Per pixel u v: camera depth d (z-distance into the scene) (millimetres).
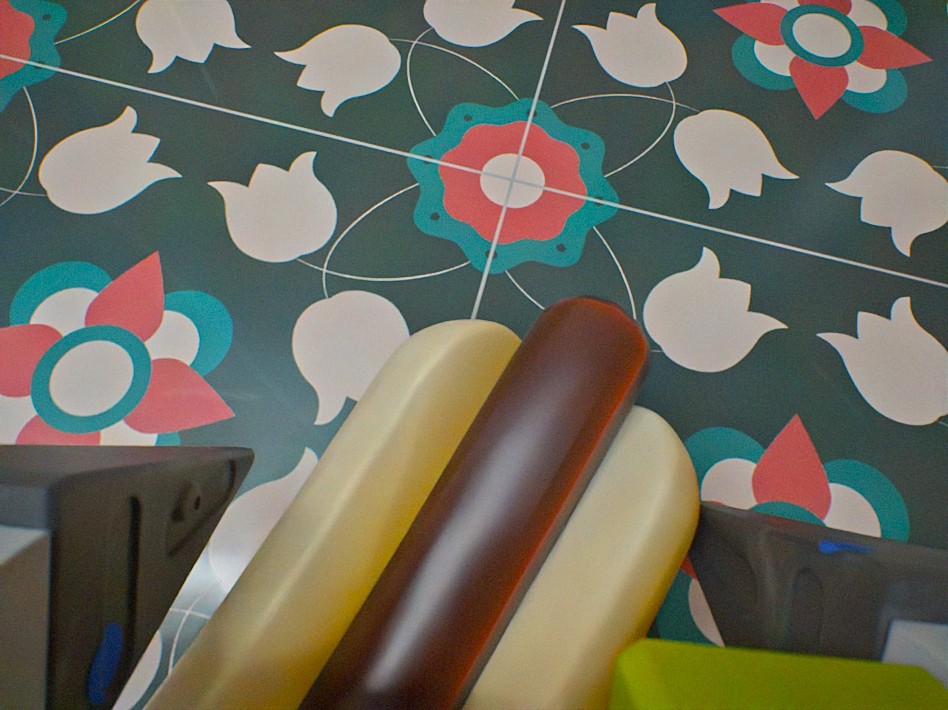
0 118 170
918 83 192
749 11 199
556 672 90
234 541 133
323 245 161
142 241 158
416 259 160
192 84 178
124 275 155
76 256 156
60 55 179
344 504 96
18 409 141
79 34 182
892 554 72
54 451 77
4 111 171
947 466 147
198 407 144
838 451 147
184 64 180
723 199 172
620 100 183
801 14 200
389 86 181
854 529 141
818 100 187
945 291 165
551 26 193
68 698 63
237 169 168
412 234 163
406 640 93
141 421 142
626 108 182
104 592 68
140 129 171
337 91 179
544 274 161
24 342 147
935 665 55
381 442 98
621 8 197
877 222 172
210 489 98
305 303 154
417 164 171
